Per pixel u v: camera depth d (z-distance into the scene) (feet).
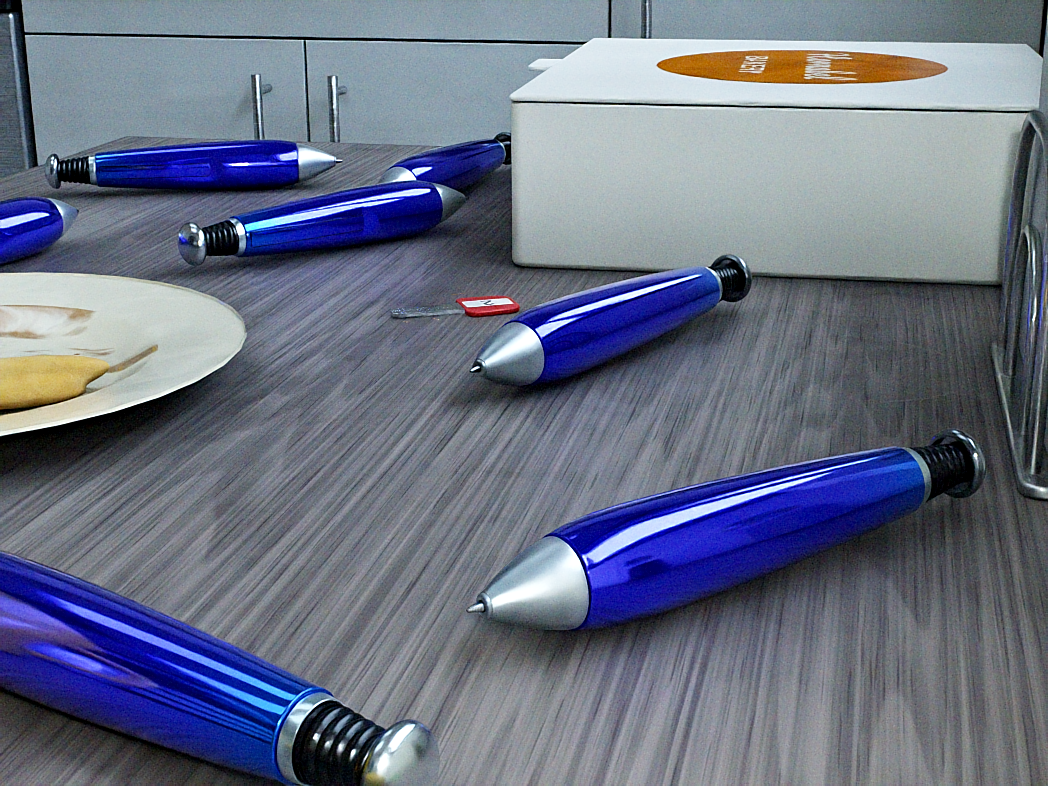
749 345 1.893
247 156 2.810
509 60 5.886
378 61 5.997
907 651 1.145
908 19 5.536
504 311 2.031
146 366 1.688
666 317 1.853
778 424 1.620
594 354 1.748
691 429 1.607
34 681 1.026
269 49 6.076
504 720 1.053
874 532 1.352
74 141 6.372
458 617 1.200
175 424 1.628
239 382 1.763
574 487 1.455
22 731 1.043
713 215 2.198
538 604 1.117
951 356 1.846
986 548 1.319
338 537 1.347
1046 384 1.419
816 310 2.045
